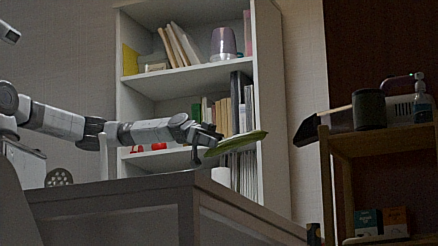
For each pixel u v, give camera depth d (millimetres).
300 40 4448
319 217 4244
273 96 4244
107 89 4731
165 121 3369
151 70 4431
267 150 4089
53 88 4836
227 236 3149
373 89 2423
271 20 4350
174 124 3320
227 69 4219
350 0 2733
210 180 2556
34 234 2353
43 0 4970
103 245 3235
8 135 3188
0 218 2336
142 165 4344
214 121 4300
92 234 3048
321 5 4450
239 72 4213
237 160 4157
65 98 4800
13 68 4943
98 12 4842
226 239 3199
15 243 2330
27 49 4939
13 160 3140
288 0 4510
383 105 2425
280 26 4456
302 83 4401
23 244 2337
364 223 2494
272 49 4311
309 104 4369
